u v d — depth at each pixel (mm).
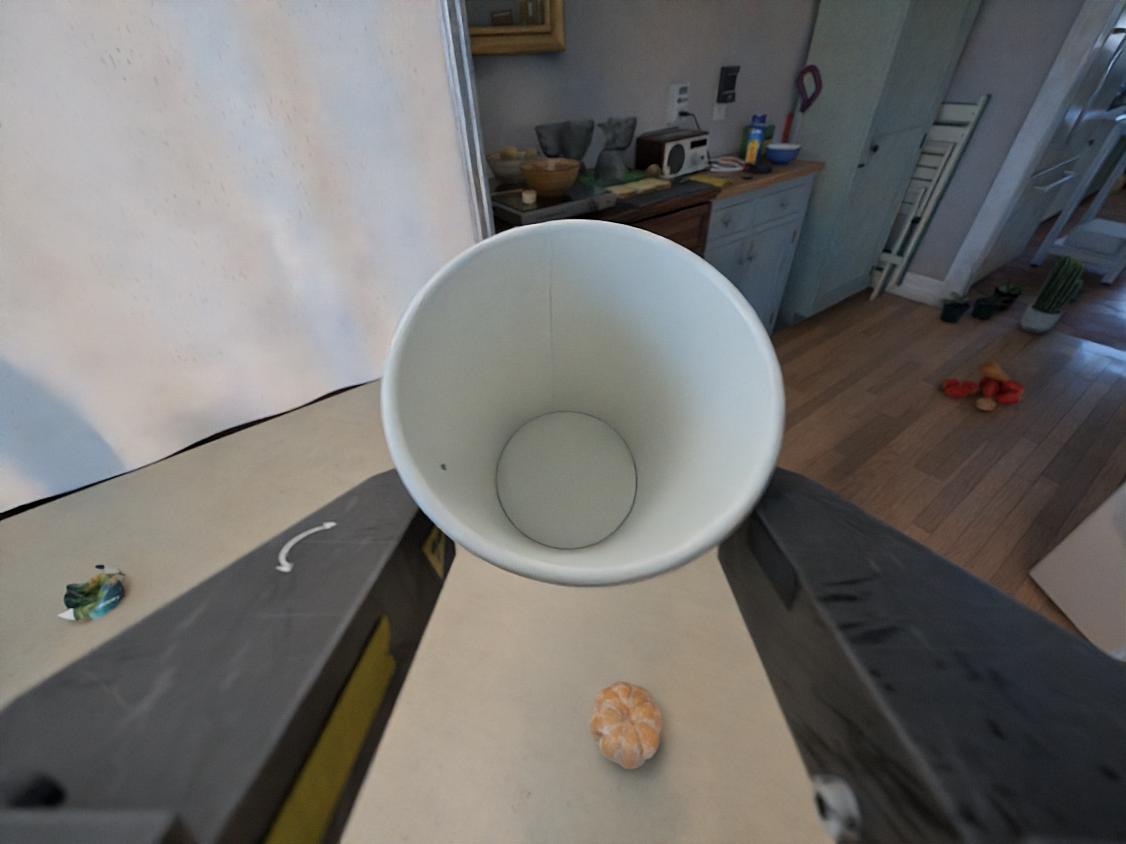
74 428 621
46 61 469
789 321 2480
